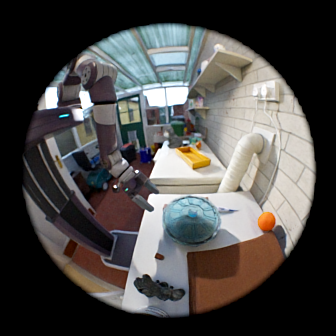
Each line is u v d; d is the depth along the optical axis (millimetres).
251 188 433
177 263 212
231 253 193
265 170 327
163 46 695
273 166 275
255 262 141
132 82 1828
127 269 515
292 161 173
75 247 674
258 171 379
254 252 168
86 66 103
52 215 234
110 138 243
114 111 215
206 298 98
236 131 563
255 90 239
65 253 490
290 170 184
